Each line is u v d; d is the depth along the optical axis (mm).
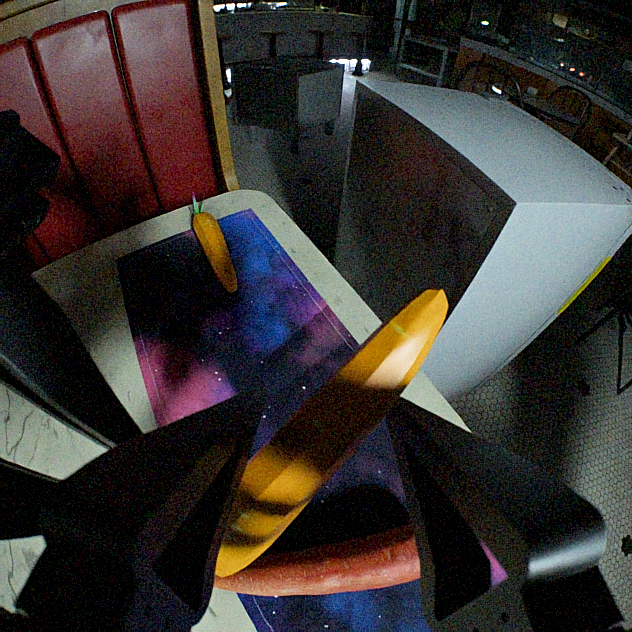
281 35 3330
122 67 475
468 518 51
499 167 329
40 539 156
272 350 281
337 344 288
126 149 601
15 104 376
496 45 2868
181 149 682
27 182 67
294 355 279
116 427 71
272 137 2234
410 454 87
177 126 635
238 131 2308
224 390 254
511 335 642
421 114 422
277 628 147
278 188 1764
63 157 520
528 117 558
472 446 66
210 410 79
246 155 2026
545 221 318
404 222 520
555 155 407
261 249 358
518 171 331
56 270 327
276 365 272
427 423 81
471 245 368
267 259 349
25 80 359
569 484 831
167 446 58
